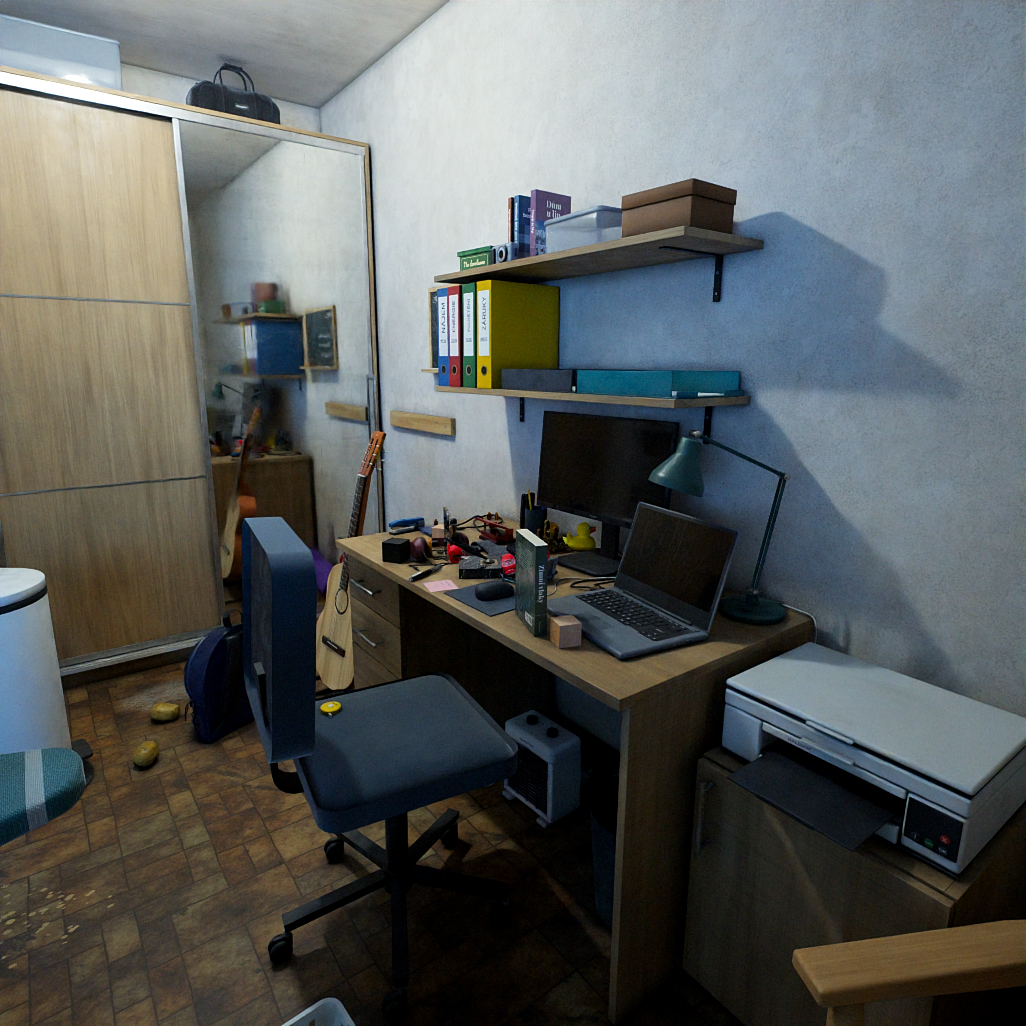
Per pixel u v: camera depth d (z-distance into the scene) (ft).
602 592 5.352
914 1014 3.280
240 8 8.043
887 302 4.372
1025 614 3.970
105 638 9.036
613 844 4.835
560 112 6.600
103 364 8.456
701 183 4.652
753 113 4.960
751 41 4.902
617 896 4.161
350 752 4.558
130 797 6.627
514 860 5.803
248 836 6.087
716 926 4.266
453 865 5.743
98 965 4.785
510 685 7.360
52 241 7.926
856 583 4.778
